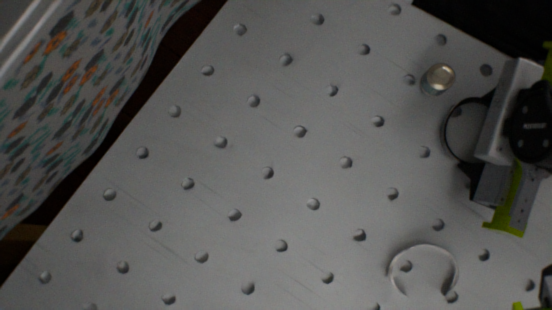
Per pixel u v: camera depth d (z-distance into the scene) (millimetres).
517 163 987
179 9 1061
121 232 1074
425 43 1091
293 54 1089
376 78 1088
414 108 1086
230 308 1069
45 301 1068
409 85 1100
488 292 1072
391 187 1082
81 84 868
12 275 1070
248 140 1082
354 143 1083
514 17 1093
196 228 1075
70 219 1075
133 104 1832
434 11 1093
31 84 748
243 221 1076
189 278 1071
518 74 915
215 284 1071
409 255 1074
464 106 1087
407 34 1092
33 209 1066
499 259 1074
